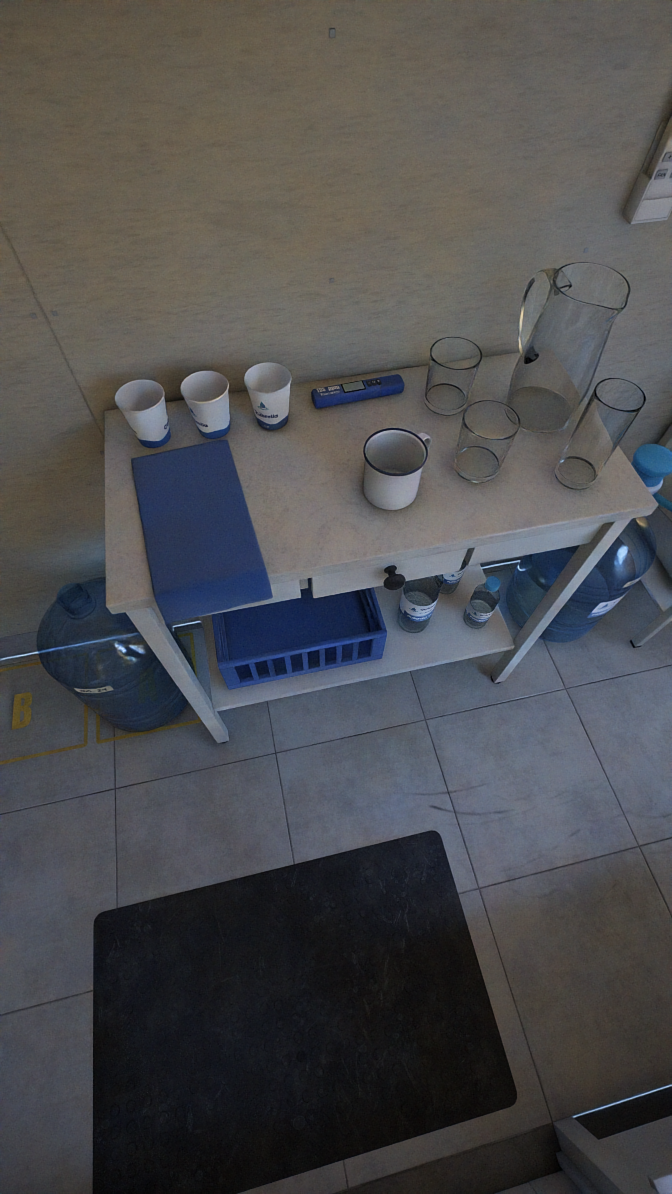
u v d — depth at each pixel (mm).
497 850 1236
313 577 782
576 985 1108
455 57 593
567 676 1455
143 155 606
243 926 1152
